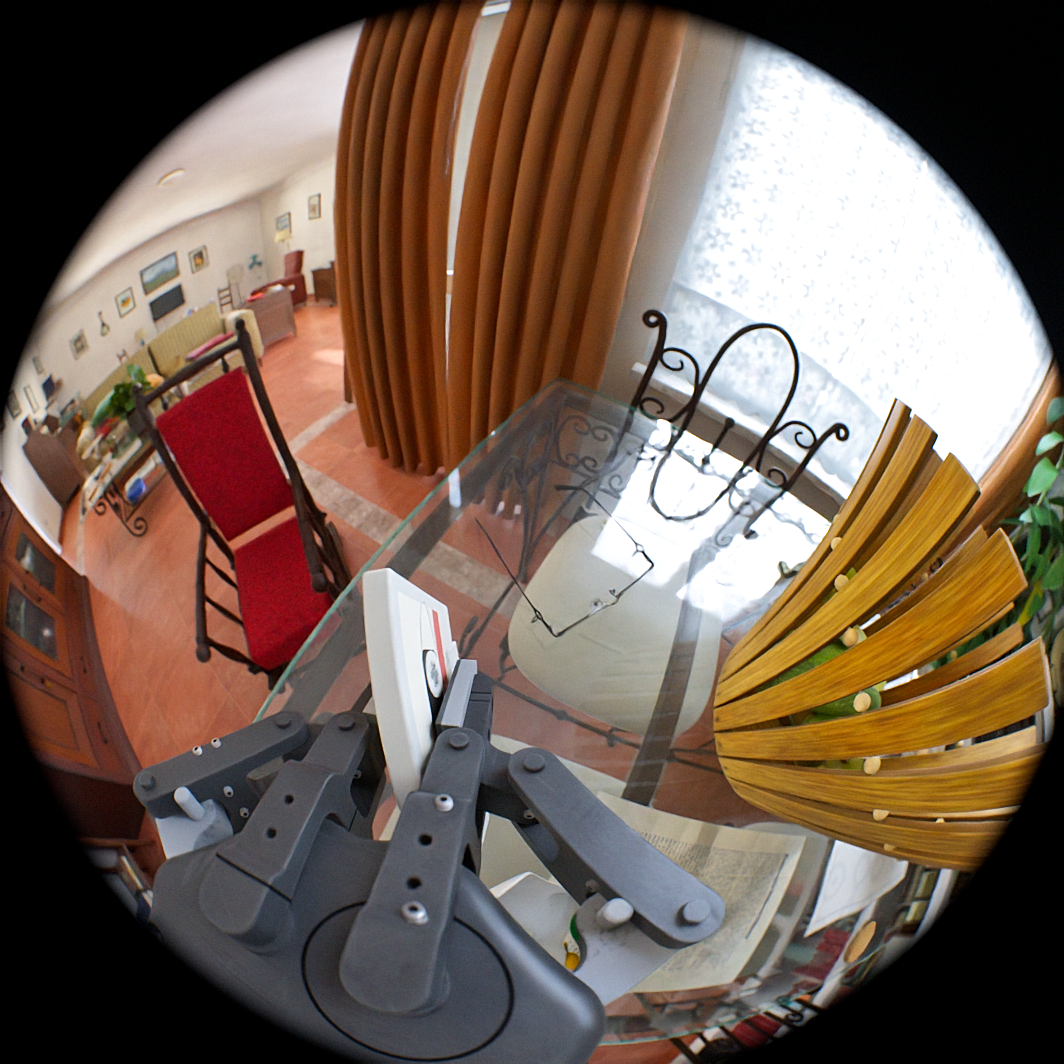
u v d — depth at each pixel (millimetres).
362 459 1368
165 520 928
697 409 699
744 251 368
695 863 157
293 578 635
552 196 372
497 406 854
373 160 322
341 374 1840
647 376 502
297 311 3017
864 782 61
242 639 790
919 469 65
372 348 858
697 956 82
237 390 440
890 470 87
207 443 443
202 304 2380
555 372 728
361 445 1424
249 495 603
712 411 681
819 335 425
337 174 354
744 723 186
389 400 1065
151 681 522
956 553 119
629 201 349
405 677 69
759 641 210
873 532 98
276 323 1996
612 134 225
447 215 486
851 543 117
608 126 208
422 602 98
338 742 56
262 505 648
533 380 766
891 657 68
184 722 520
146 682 505
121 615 567
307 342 2223
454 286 637
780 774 131
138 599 661
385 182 384
